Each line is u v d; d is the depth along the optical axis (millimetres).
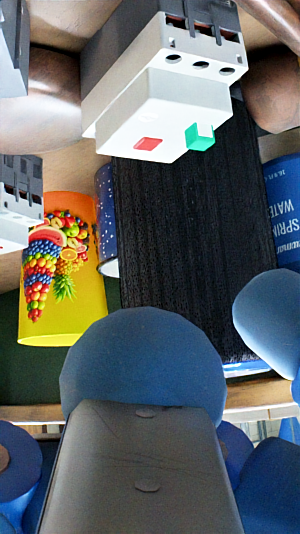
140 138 291
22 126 355
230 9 288
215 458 51
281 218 384
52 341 523
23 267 503
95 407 60
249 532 77
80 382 64
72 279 486
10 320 864
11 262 729
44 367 775
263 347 125
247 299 131
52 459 80
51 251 495
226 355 290
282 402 432
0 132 359
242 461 85
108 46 306
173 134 291
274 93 335
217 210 329
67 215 515
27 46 295
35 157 455
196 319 300
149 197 336
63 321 465
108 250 447
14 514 73
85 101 321
